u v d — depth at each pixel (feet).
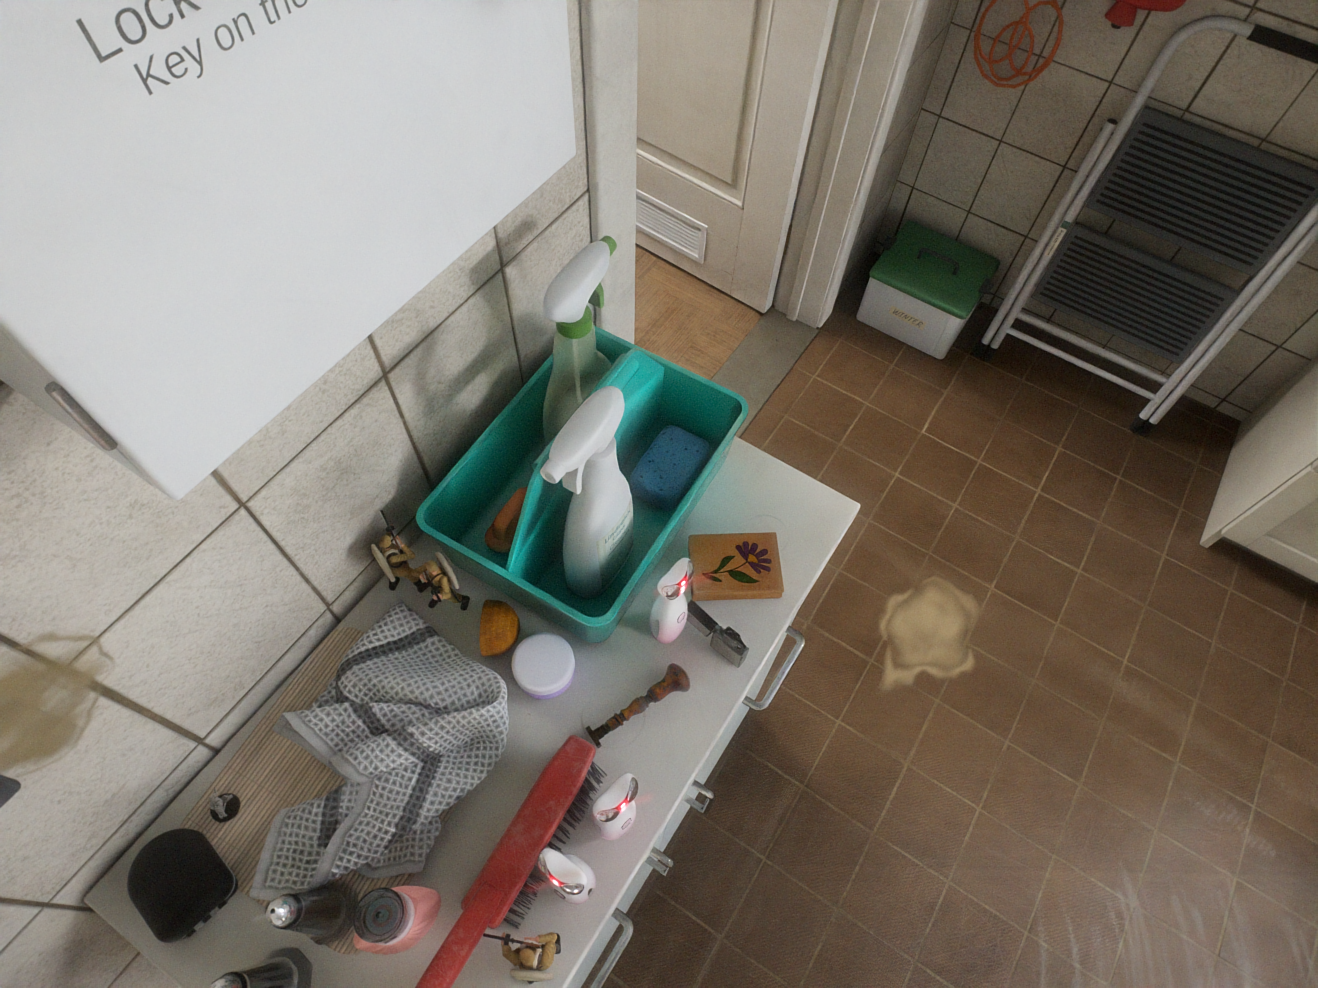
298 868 2.300
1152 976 4.702
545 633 2.598
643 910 4.745
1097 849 5.042
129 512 1.743
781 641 4.091
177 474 1.227
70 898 2.231
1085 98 5.673
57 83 0.833
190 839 2.250
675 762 2.519
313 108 1.109
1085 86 5.617
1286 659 5.755
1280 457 5.670
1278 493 5.411
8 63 0.789
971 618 5.796
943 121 6.356
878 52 5.030
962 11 5.699
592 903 2.309
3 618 1.608
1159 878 4.975
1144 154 5.493
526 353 2.896
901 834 5.030
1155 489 6.442
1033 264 6.321
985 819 5.099
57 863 2.110
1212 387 6.745
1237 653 5.760
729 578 2.758
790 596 2.825
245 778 2.423
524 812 2.238
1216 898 4.933
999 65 5.824
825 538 2.949
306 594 2.471
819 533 2.959
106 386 1.052
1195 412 6.863
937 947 4.724
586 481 2.276
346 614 2.735
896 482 6.353
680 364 6.850
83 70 0.847
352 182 1.234
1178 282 5.848
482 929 2.074
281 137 1.089
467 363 2.596
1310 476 5.189
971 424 6.681
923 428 6.641
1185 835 5.111
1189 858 5.042
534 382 2.857
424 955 2.224
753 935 4.708
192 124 0.975
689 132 6.207
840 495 3.046
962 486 6.366
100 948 2.478
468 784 2.386
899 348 7.065
